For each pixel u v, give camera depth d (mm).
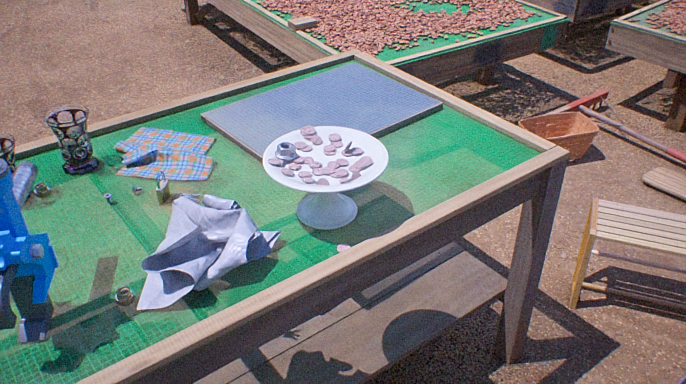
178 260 1108
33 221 1232
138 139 1498
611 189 2525
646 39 2808
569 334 1877
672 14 2979
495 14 2947
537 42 2878
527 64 3596
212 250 1133
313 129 1255
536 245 1534
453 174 1370
